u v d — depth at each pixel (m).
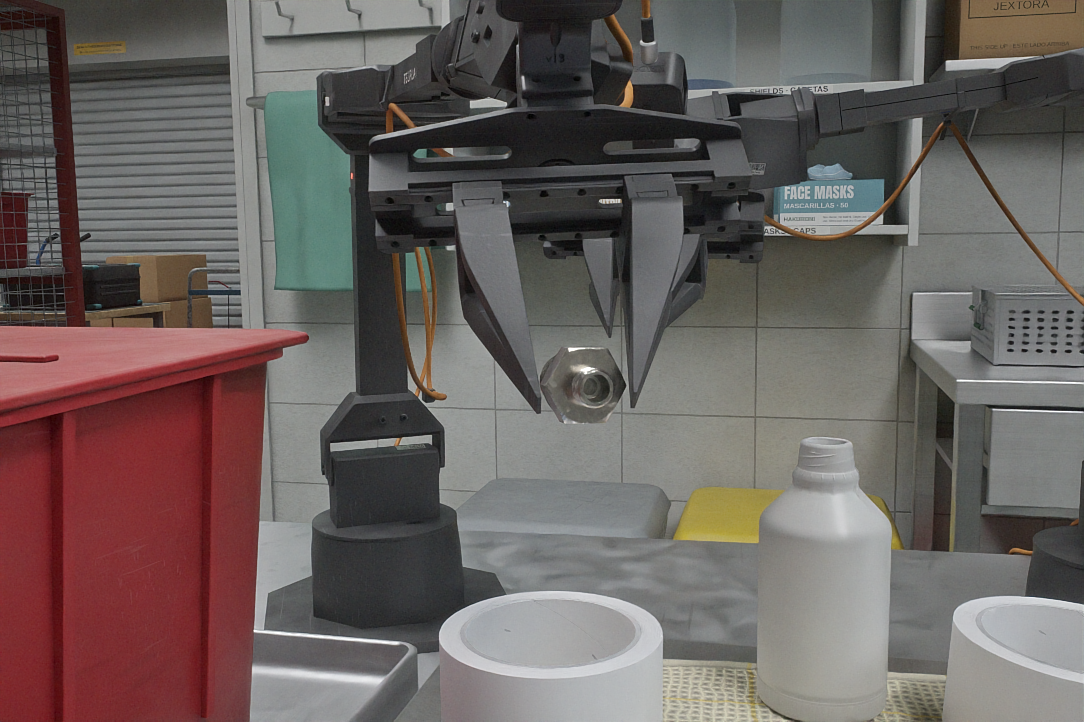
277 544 1.066
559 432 2.348
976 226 2.089
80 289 3.486
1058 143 2.035
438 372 2.399
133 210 7.635
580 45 0.393
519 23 0.384
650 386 2.286
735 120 0.734
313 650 0.580
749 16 2.130
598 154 0.411
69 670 0.332
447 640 0.443
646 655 0.425
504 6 0.369
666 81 0.623
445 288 2.369
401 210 0.409
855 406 2.188
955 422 1.622
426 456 0.857
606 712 0.411
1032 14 1.837
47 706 0.329
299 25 2.351
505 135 0.398
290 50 2.386
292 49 2.384
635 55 0.635
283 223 2.317
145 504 0.372
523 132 0.398
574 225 0.417
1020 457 1.563
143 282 6.522
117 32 7.108
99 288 5.076
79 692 0.344
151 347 0.414
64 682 0.330
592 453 2.336
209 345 0.419
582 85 0.394
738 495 2.124
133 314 5.269
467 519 1.973
